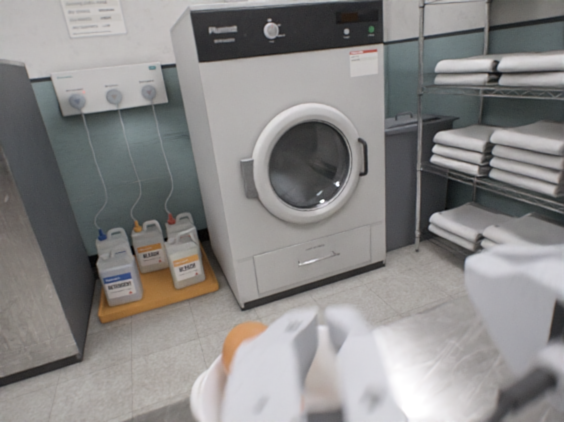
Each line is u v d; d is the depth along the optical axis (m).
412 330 0.429
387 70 2.970
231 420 0.073
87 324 1.985
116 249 2.036
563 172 1.506
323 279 2.104
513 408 0.088
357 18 1.714
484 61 1.692
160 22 2.316
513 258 0.140
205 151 1.906
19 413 1.500
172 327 1.914
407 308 1.859
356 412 0.076
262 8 1.557
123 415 1.440
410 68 2.728
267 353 0.089
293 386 0.080
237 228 1.820
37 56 2.147
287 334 0.106
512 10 1.933
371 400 0.080
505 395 0.089
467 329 0.421
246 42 1.574
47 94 2.218
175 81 2.445
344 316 0.116
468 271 0.140
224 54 1.558
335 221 2.012
